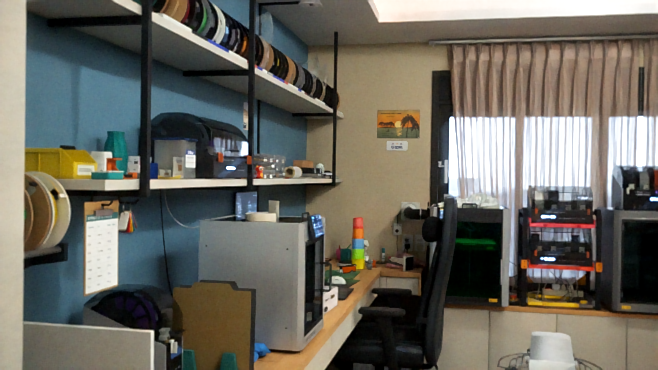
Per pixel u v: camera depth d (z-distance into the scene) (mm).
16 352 893
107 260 1687
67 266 1919
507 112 4464
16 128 885
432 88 4664
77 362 1210
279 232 2222
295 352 2241
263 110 3796
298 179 3481
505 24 4103
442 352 4121
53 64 1837
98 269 1645
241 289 2010
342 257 4547
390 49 4736
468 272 4481
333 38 4598
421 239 4675
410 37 4527
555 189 4476
